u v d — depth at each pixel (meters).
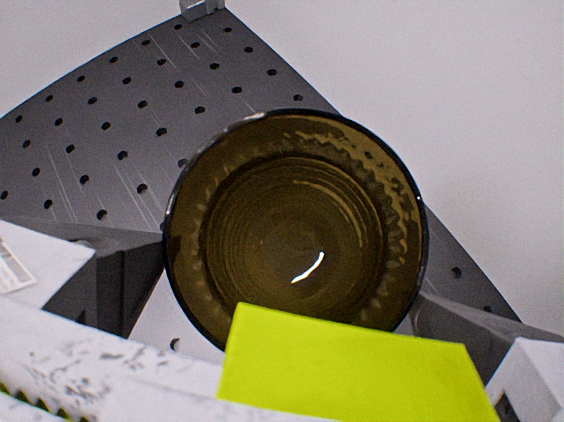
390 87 0.338
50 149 0.414
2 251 0.055
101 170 0.403
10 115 0.438
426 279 0.362
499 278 0.345
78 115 0.435
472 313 0.101
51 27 0.393
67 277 0.056
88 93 0.450
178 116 0.434
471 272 0.365
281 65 0.470
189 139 0.421
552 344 0.067
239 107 0.440
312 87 0.455
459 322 0.093
